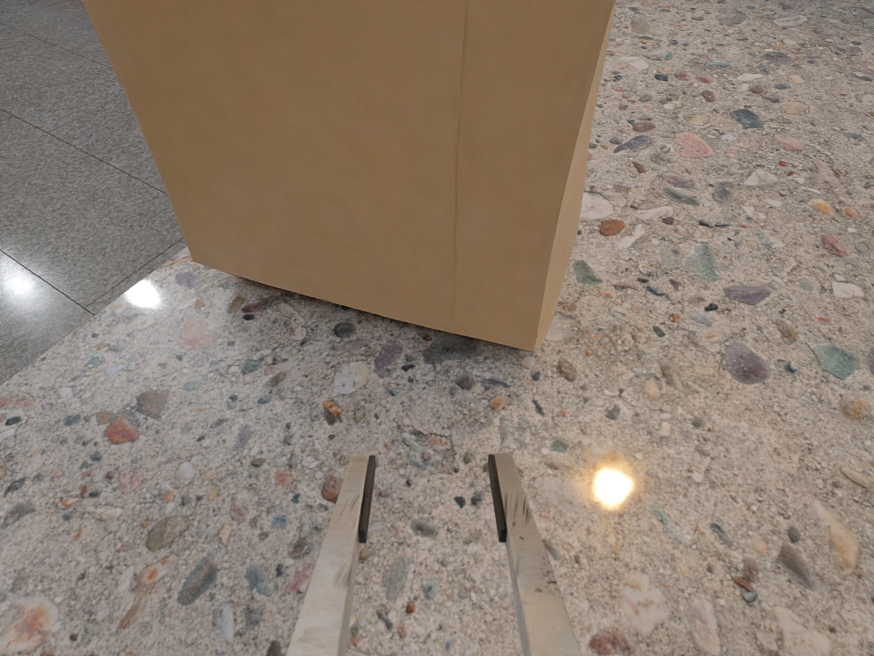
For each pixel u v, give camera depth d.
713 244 0.389
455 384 0.318
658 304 0.354
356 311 0.356
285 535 0.265
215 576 0.254
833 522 0.264
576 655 0.114
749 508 0.269
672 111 0.504
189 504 0.276
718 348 0.331
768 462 0.284
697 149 0.464
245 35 0.206
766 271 0.371
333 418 0.306
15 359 1.240
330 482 0.282
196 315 0.356
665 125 0.489
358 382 0.321
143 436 0.301
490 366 0.326
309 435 0.299
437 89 0.198
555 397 0.311
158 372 0.328
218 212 0.295
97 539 0.266
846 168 0.443
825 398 0.307
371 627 0.239
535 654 0.115
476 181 0.224
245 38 0.207
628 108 0.509
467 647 0.233
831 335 0.335
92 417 0.309
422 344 0.337
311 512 0.272
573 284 0.367
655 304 0.354
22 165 1.731
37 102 1.985
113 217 1.556
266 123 0.234
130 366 0.331
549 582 0.131
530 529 0.147
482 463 0.287
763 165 0.448
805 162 0.449
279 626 0.240
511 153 0.211
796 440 0.291
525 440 0.295
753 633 0.234
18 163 1.739
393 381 0.321
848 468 0.281
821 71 0.546
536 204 0.226
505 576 0.251
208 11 0.205
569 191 0.232
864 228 0.397
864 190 0.425
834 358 0.325
